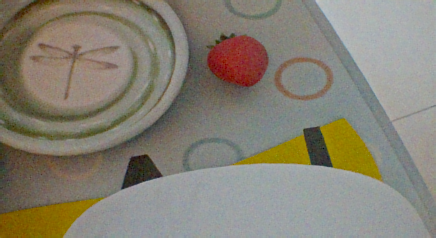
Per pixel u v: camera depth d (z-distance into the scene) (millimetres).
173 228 69
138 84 185
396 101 1070
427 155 1075
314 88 197
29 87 184
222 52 174
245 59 172
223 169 83
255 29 196
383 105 1069
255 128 197
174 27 171
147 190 81
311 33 197
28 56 184
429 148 1075
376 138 199
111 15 184
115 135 172
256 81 174
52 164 193
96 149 171
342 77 198
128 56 185
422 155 1074
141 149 195
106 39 185
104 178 194
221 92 196
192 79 195
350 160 197
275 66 197
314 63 197
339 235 66
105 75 185
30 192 193
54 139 177
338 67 198
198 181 79
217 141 196
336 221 69
